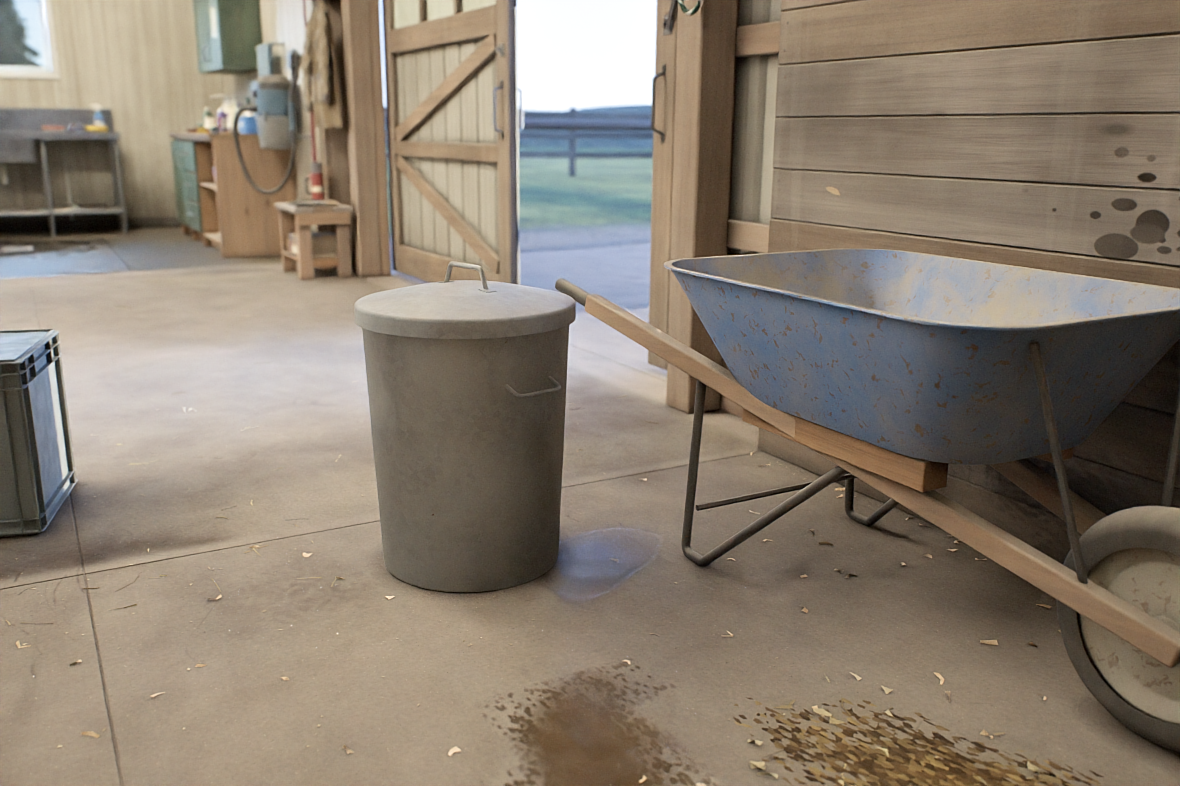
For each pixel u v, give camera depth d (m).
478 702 1.714
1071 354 1.577
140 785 1.491
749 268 2.285
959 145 2.301
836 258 2.409
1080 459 2.129
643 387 3.833
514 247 5.137
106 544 2.351
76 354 4.314
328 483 2.768
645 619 2.010
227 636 1.930
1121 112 1.961
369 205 6.538
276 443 3.116
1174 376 1.929
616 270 7.050
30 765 1.536
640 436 3.217
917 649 1.902
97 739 1.602
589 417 3.426
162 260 7.312
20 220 9.144
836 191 2.661
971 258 2.308
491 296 2.051
